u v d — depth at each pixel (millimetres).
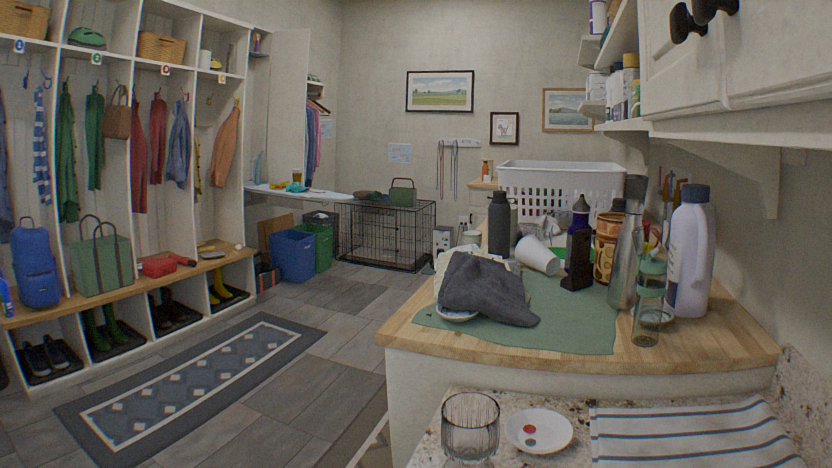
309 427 1360
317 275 3274
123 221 1666
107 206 1721
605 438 463
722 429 428
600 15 2291
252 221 3088
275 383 1642
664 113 434
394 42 4360
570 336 690
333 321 2451
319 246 3340
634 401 557
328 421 1428
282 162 3022
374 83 4389
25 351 852
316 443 1264
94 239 1354
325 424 1403
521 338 687
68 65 1493
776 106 205
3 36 900
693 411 490
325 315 2525
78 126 1572
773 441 354
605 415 521
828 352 387
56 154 1346
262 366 1760
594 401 572
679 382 558
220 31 2662
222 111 2659
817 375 385
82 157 1593
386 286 3180
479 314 794
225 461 1003
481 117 4081
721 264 900
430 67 4241
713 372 539
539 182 1623
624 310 784
